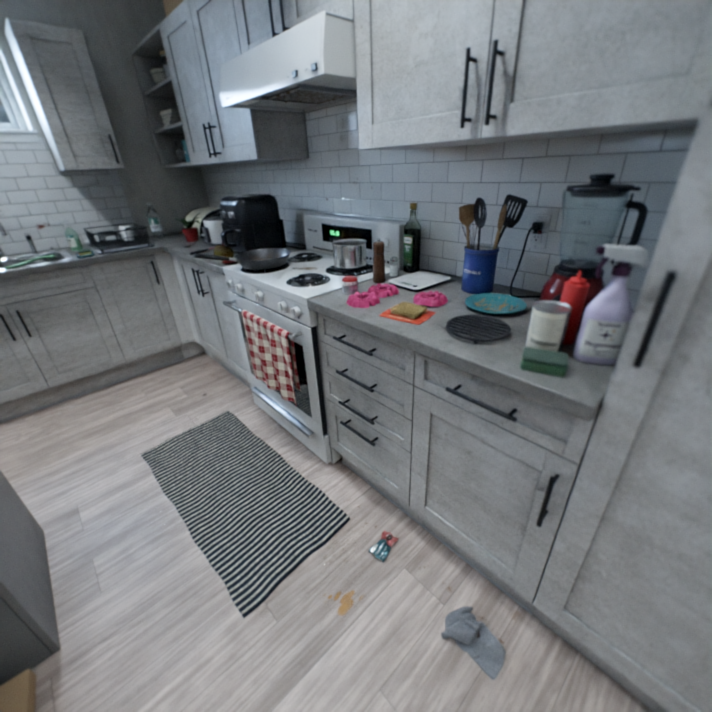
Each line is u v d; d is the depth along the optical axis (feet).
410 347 3.349
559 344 2.876
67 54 6.824
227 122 6.209
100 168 7.660
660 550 2.459
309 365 4.973
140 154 8.914
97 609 4.122
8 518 4.035
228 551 4.663
